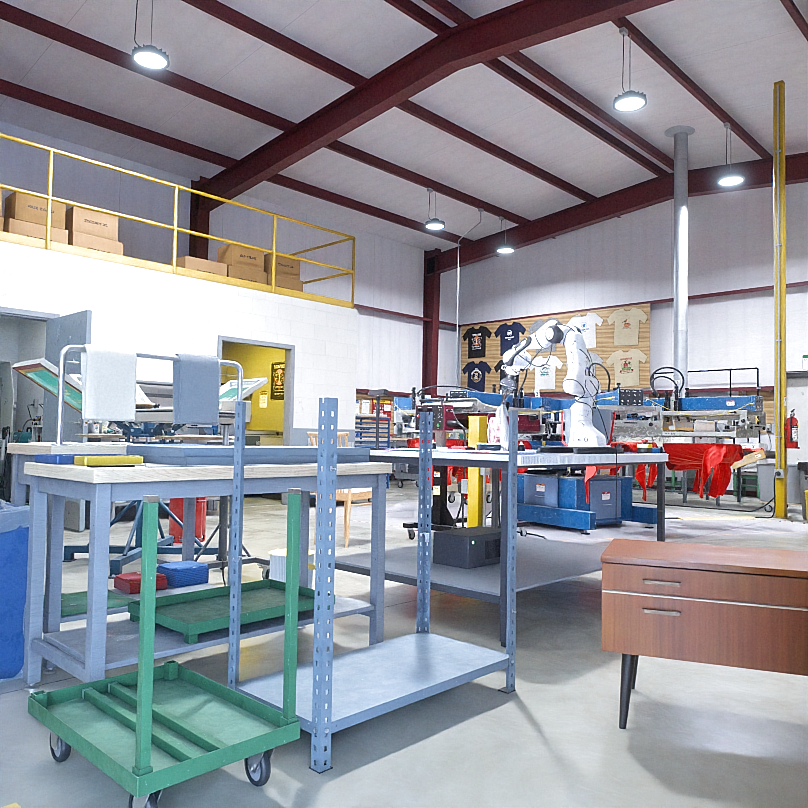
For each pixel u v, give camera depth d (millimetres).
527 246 15744
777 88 8971
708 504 10514
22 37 8095
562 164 12129
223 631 2566
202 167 11531
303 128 9980
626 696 2260
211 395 3154
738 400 6523
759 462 11765
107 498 2182
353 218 14055
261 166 10661
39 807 1721
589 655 3015
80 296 7415
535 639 3243
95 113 9677
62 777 1872
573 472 7736
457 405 6170
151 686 1555
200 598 2920
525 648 3101
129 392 2894
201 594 2924
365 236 14821
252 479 2576
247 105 9679
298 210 13507
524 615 3683
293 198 12942
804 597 2061
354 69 9056
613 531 7176
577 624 3520
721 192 11760
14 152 9949
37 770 1908
